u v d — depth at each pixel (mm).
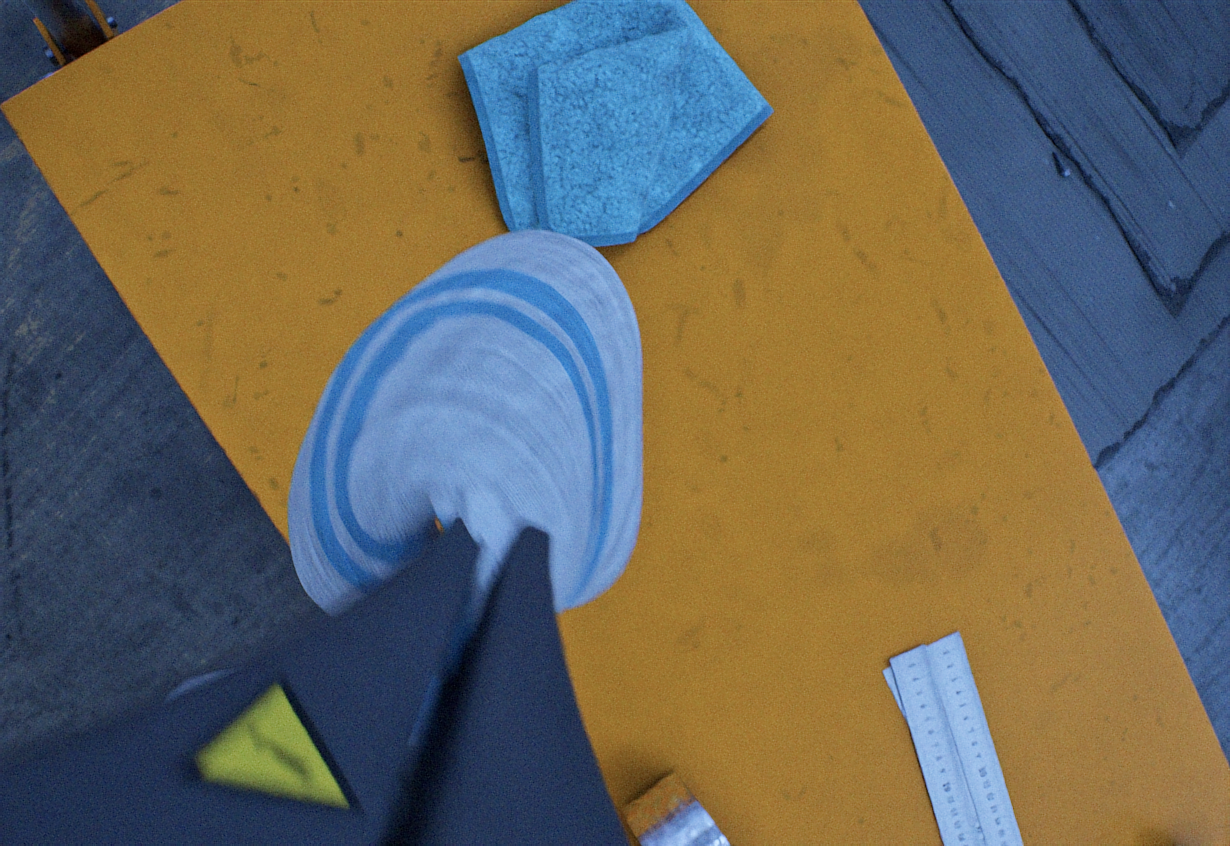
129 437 964
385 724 71
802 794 633
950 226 622
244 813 59
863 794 646
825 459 613
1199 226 1302
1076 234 1250
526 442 125
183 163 492
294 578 1026
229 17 490
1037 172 1225
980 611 657
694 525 594
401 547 127
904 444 628
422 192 529
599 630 583
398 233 528
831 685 630
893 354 619
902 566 636
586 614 580
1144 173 1268
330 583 173
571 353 176
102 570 968
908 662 641
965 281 629
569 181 528
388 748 69
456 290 184
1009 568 660
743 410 595
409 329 169
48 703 964
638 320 571
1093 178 1246
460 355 147
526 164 527
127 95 480
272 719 65
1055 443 660
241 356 511
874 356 616
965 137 1192
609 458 199
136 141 484
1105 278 1270
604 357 203
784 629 617
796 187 590
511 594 91
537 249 221
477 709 77
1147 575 1341
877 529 628
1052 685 680
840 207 599
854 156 598
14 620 947
